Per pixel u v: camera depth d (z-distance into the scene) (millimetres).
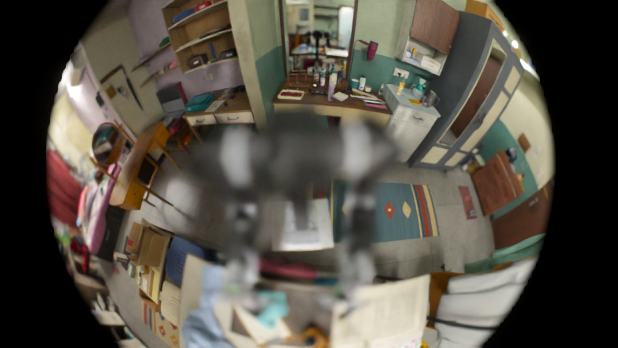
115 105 727
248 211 393
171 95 1397
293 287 442
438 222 1158
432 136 1119
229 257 288
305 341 240
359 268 254
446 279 433
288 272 543
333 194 1454
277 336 306
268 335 306
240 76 1374
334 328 327
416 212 1268
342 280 268
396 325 283
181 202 1393
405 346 189
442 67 736
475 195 1252
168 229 1182
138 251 531
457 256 857
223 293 231
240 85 1409
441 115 949
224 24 841
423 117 1030
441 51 620
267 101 1089
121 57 517
